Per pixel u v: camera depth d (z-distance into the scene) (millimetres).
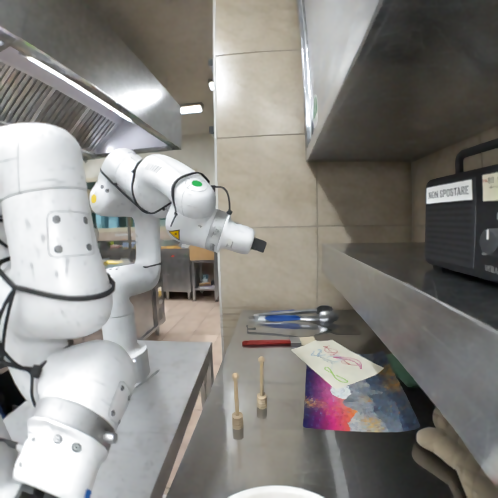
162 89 2320
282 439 407
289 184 1037
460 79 338
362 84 405
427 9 202
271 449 386
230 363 669
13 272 192
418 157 887
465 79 334
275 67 993
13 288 183
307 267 1064
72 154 210
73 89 2041
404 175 985
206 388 817
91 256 223
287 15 960
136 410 498
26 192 185
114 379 228
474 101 403
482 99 386
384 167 990
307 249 1056
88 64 1285
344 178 1012
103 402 207
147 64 2410
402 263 430
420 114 508
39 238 188
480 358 158
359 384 548
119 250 4338
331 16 483
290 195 1041
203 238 453
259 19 974
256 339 812
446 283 280
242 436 417
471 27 205
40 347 235
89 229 227
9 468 209
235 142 1042
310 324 918
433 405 444
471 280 285
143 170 443
